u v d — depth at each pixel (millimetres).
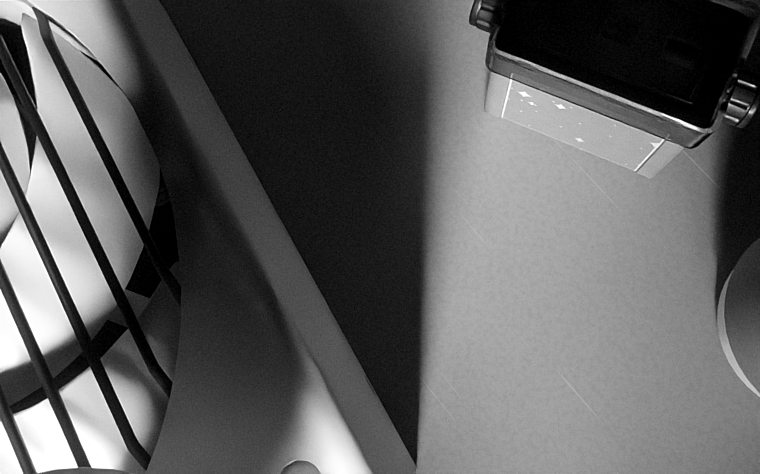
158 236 199
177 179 120
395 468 140
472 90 211
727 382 189
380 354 196
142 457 112
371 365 196
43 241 120
